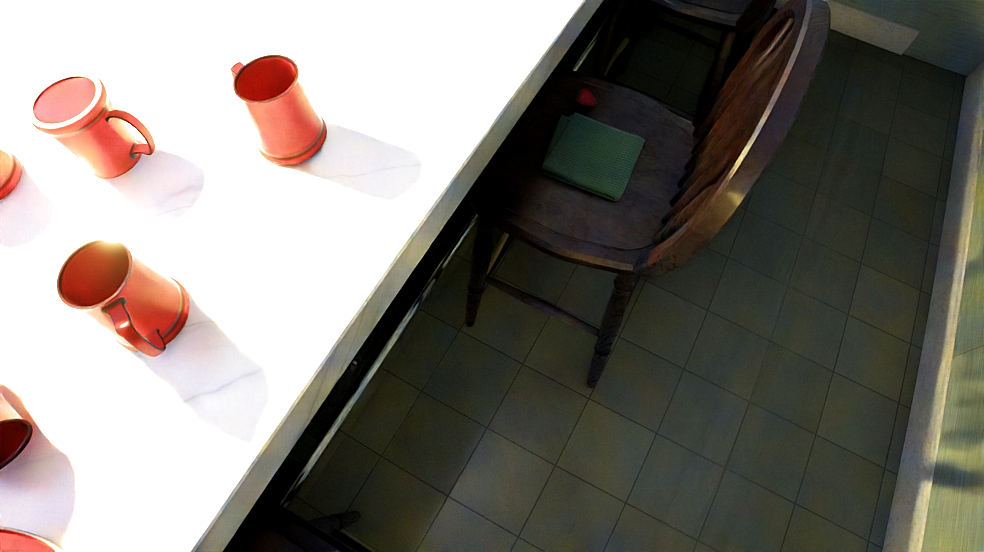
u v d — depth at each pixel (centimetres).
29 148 71.4
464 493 135.8
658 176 102.1
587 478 137.2
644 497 134.7
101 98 61.1
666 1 126.1
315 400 59.7
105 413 54.6
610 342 122.7
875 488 133.9
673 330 155.4
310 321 59.5
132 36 81.6
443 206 69.1
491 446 141.2
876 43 210.1
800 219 172.3
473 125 71.9
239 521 55.1
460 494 135.7
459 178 69.7
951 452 123.0
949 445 124.7
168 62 78.6
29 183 68.6
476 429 143.3
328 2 84.1
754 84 77.4
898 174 180.7
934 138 188.2
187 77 77.0
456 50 78.4
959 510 112.9
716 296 160.1
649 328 155.8
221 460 52.5
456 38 79.6
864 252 166.5
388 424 143.9
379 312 65.6
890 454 137.8
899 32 202.4
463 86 75.1
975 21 187.8
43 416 54.3
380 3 83.7
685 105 194.6
